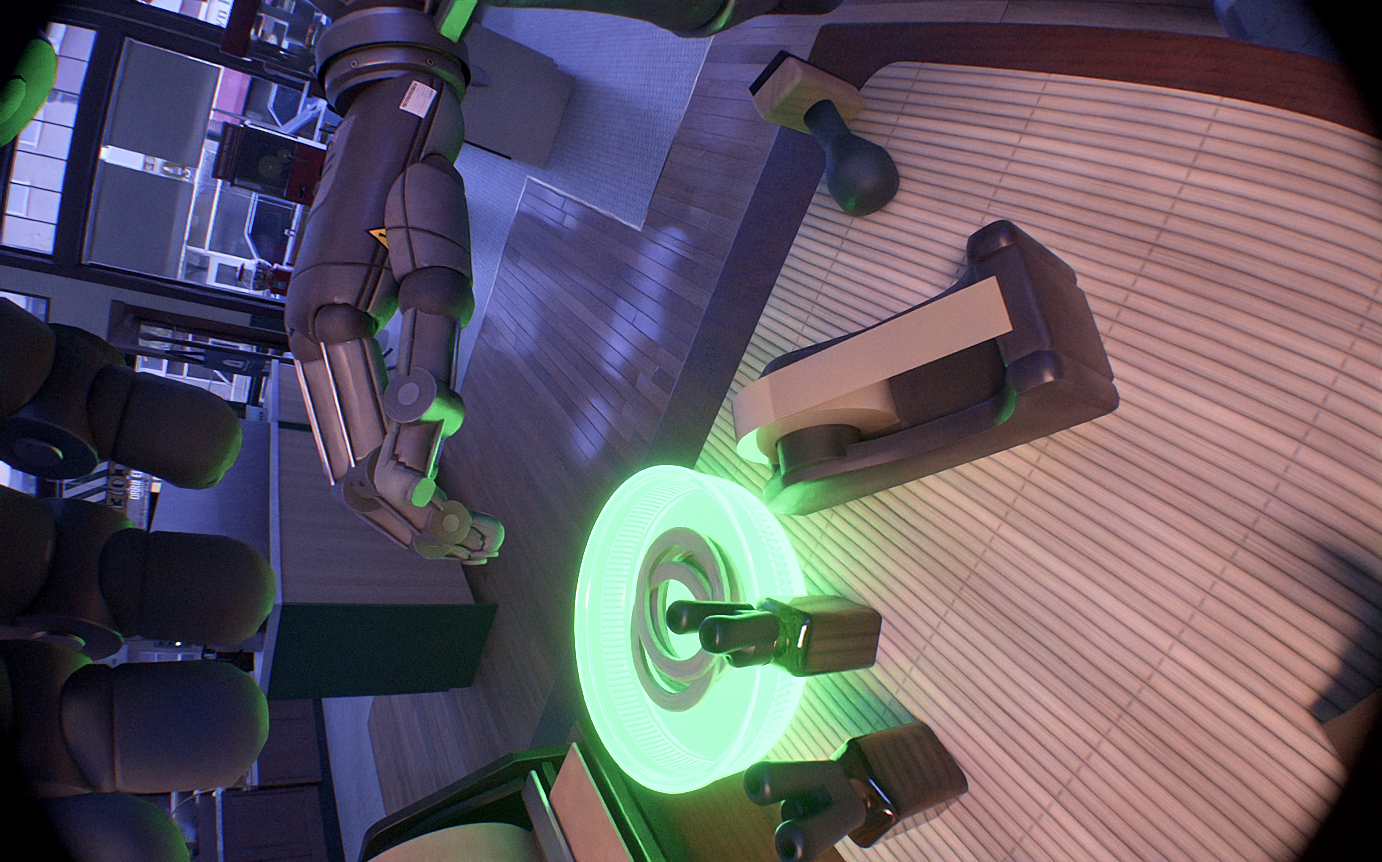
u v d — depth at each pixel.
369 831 0.366
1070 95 0.238
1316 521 0.161
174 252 5.386
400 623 2.631
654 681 0.360
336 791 5.014
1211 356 0.190
